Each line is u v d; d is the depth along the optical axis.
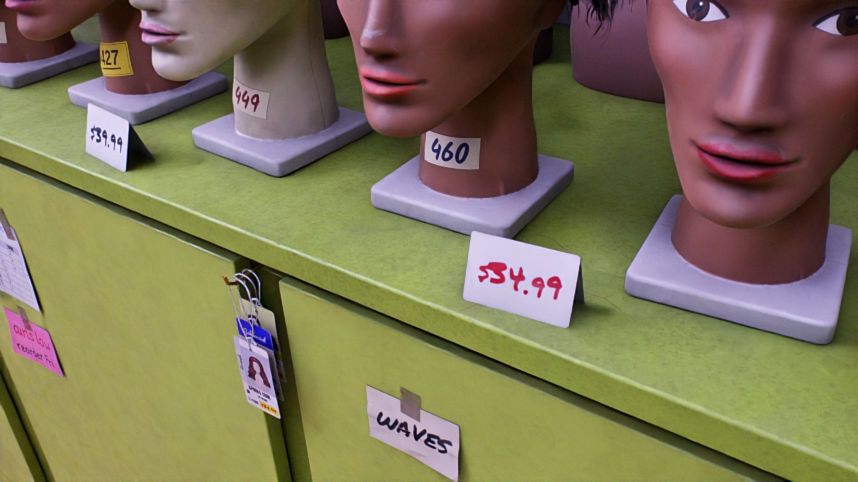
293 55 0.645
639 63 0.741
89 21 1.089
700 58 0.357
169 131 0.741
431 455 0.576
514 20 0.464
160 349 0.778
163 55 0.587
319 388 0.634
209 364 0.730
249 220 0.587
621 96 0.770
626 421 0.458
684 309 0.471
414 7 0.444
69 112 0.793
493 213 0.550
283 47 0.640
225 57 0.595
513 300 0.474
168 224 0.633
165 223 0.636
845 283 0.489
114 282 0.770
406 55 0.456
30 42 0.880
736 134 0.355
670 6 0.367
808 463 0.377
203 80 0.813
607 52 0.756
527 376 0.495
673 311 0.471
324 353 0.606
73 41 0.932
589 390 0.441
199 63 0.586
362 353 0.576
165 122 0.760
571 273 0.454
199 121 0.759
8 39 0.873
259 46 0.640
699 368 0.427
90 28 1.058
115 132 0.670
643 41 0.729
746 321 0.454
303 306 0.593
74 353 0.923
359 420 0.620
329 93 0.687
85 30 1.051
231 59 0.920
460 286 0.503
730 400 0.405
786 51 0.336
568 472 0.501
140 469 0.971
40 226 0.814
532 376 0.495
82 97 0.793
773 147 0.352
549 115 0.738
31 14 0.690
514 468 0.532
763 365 0.427
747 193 0.368
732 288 0.462
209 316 0.688
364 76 0.471
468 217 0.548
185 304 0.704
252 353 0.634
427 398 0.554
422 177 0.592
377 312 0.559
